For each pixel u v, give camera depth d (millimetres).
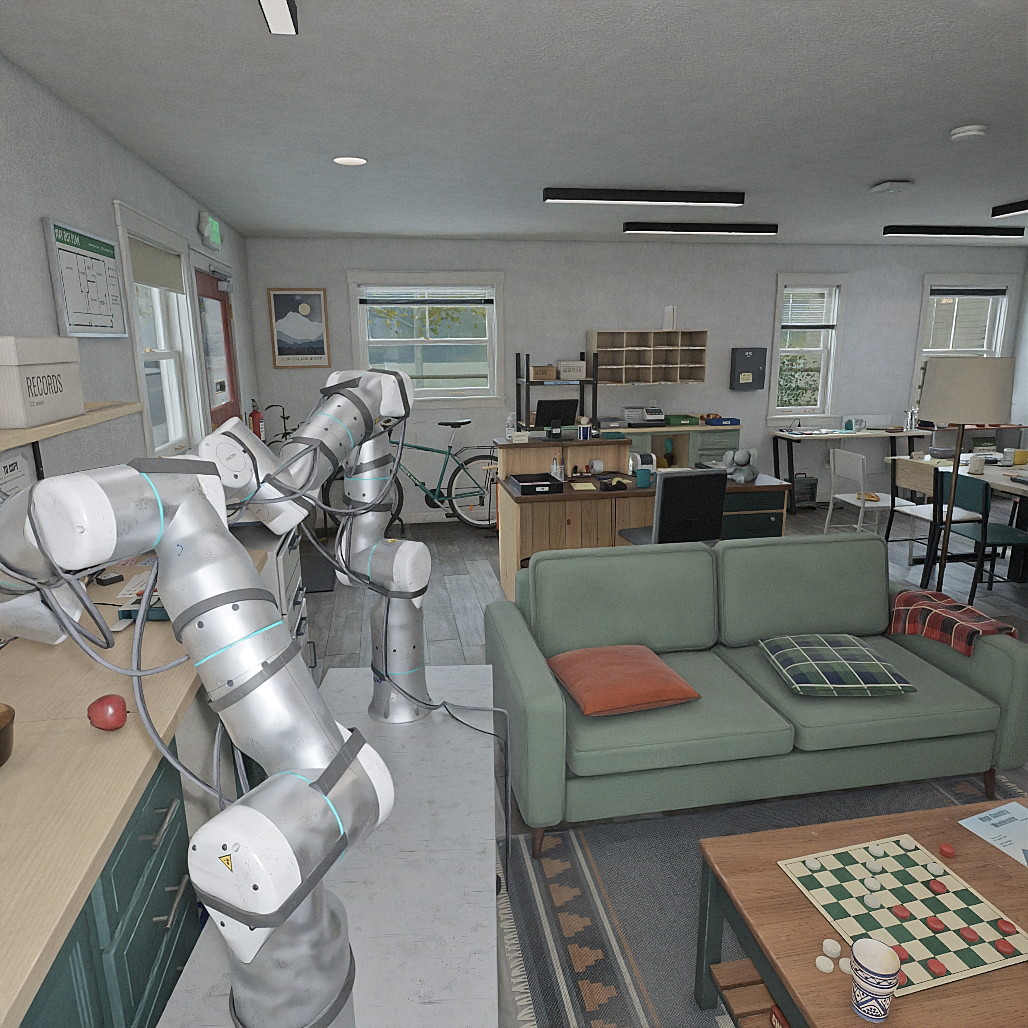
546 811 2163
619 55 2165
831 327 6796
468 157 3350
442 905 1141
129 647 1725
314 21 1914
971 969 1340
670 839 2365
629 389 6596
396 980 1008
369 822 789
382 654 1645
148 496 771
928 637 2650
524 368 6388
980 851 1651
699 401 6738
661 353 6562
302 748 775
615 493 4147
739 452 4376
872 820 1760
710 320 6577
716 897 1686
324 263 5910
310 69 2251
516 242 6130
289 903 684
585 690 2276
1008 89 2499
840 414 7016
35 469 2183
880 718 2298
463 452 6469
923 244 6698
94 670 1605
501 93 2487
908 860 1620
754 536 4376
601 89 2457
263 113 2677
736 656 2732
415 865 1228
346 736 829
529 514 4773
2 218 2064
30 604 1002
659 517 3998
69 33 1973
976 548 5348
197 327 4124
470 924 1103
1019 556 4727
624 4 1835
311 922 719
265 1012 728
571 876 2206
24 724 1379
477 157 3352
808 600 2794
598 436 4722
